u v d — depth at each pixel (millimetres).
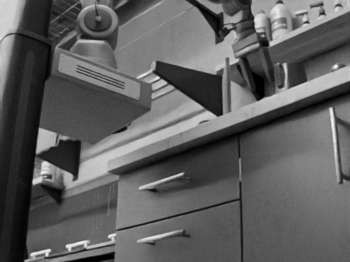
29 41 1242
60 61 1287
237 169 1344
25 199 1113
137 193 1583
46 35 1303
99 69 1354
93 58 1416
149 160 1569
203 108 2415
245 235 1262
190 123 2444
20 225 1085
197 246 1356
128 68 2925
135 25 3010
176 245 1408
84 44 1437
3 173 1099
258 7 2366
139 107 1405
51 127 1521
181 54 2643
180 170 1486
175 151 1507
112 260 1859
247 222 1270
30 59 1228
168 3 2854
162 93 2475
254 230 1249
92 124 1500
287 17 2105
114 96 1359
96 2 1505
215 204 1359
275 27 2097
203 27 2589
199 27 2610
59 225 2929
